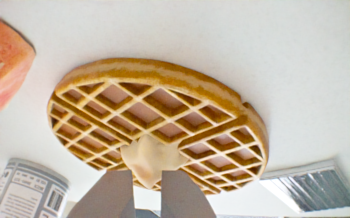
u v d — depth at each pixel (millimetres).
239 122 168
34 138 289
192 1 125
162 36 145
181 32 141
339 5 109
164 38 146
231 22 130
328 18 116
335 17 115
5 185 335
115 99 179
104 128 205
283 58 141
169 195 135
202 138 189
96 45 159
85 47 162
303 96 160
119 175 151
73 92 182
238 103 163
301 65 142
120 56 163
